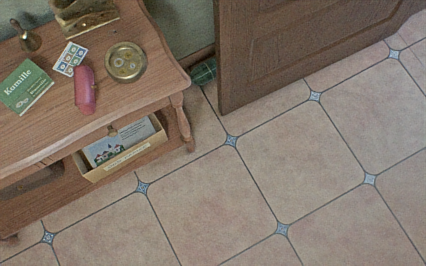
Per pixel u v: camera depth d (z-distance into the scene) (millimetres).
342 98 2067
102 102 1223
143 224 1907
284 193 1937
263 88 1959
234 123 2039
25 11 1280
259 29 1419
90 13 1284
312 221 1898
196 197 1939
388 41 2152
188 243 1880
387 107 2049
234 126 2035
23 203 1774
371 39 2057
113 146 1816
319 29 1664
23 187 1711
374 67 2111
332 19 1637
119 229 1903
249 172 1969
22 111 1206
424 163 1965
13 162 1175
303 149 1995
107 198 1945
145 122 1845
